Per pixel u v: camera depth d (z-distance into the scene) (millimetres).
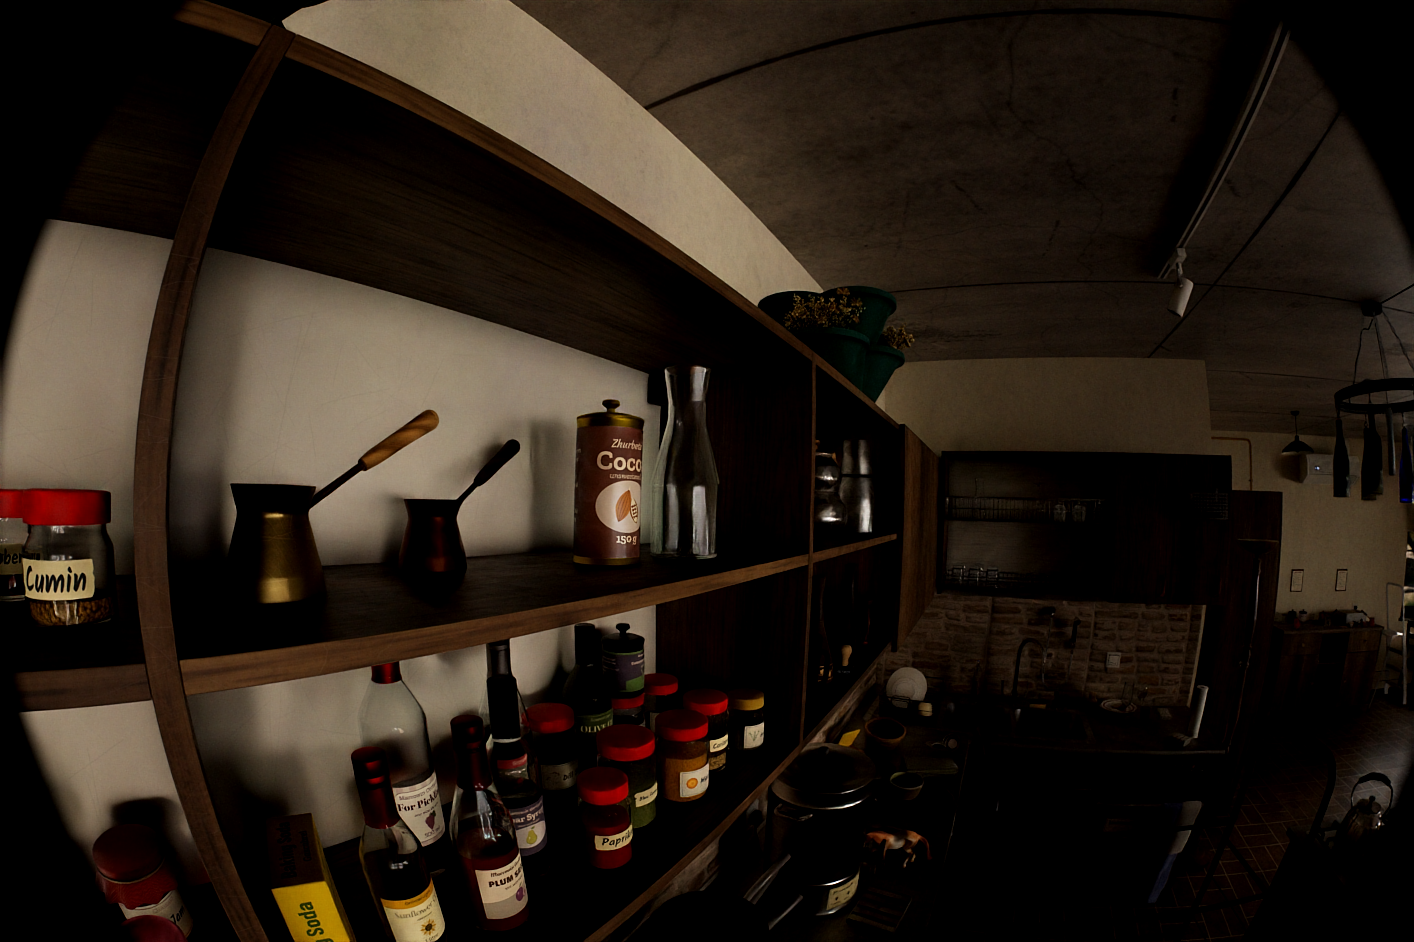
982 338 2278
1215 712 1949
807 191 1228
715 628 913
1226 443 3499
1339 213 548
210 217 136
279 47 132
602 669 785
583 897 424
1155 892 1436
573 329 679
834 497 1239
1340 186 467
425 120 232
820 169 1120
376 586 369
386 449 379
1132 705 2037
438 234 383
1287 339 1375
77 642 107
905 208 1259
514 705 449
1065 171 931
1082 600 2096
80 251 163
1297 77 307
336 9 325
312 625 234
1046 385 2431
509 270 476
